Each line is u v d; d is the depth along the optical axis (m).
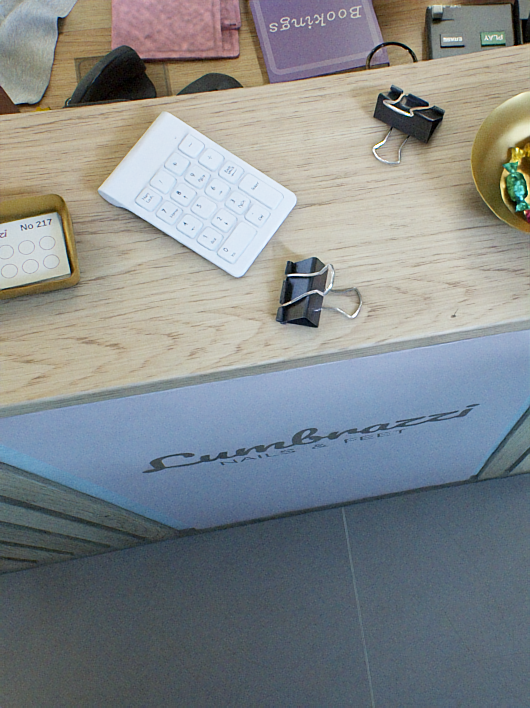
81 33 1.075
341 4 1.068
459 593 1.600
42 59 1.060
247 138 0.704
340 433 0.959
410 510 1.646
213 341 0.649
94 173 0.692
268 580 1.604
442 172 0.696
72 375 0.639
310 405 0.809
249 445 0.932
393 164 0.698
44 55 1.060
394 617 1.586
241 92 0.717
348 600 1.594
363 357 0.688
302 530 1.633
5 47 1.055
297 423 0.872
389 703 1.542
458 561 1.618
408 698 1.545
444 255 0.673
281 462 1.064
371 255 0.673
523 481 1.667
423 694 1.547
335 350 0.648
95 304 0.657
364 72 0.725
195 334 0.650
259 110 0.712
